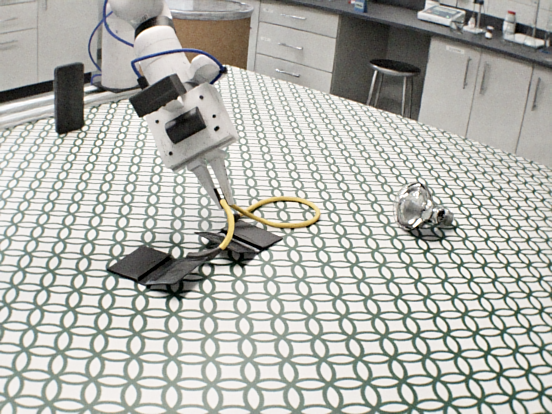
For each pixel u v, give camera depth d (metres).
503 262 0.917
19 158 1.117
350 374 0.664
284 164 1.195
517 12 3.309
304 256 0.889
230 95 1.586
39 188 1.010
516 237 0.999
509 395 0.639
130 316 0.725
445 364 0.688
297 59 3.587
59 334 0.677
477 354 0.707
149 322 0.718
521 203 1.132
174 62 0.911
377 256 0.906
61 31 4.344
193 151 0.906
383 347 0.712
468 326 0.759
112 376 0.626
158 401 0.601
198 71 0.893
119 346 0.672
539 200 1.154
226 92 1.608
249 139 1.302
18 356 0.632
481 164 1.303
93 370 0.631
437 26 3.146
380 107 4.120
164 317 0.730
